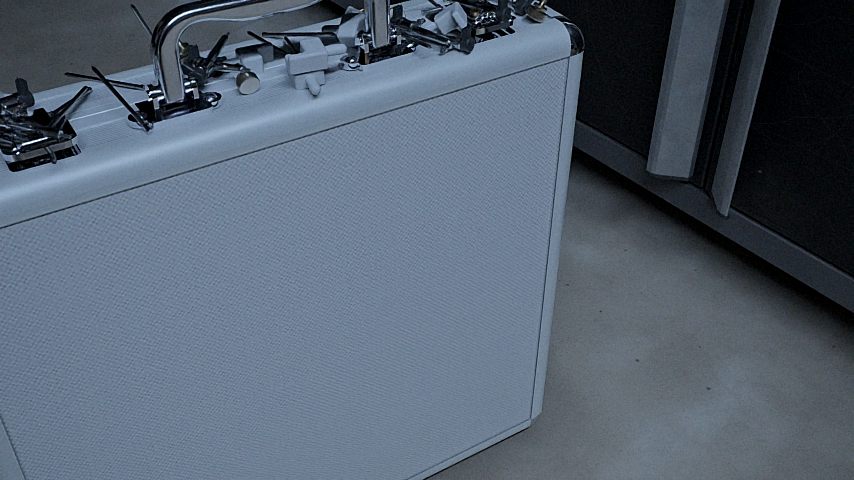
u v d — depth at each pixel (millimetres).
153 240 489
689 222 1041
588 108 1009
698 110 877
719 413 821
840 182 795
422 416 698
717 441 796
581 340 892
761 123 837
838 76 759
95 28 1420
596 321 913
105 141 466
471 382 708
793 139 816
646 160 970
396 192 563
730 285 956
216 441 594
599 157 1023
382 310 612
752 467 775
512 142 593
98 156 455
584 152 1153
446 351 671
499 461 778
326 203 538
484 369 708
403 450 708
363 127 523
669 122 890
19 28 1418
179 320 526
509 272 662
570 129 615
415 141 549
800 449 790
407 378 664
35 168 444
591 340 892
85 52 1357
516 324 699
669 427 808
